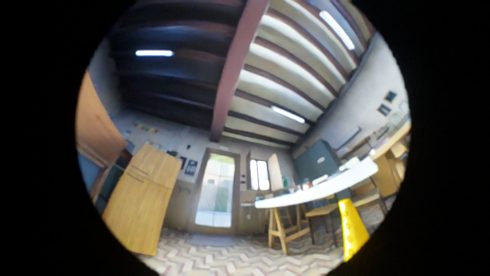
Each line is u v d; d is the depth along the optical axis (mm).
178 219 993
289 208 1777
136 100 2025
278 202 852
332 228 368
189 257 303
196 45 1338
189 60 1534
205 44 1354
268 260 356
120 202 236
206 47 1395
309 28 970
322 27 852
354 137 1311
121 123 1597
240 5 758
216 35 1224
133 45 871
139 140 1667
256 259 393
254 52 1512
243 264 323
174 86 1951
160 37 1018
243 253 515
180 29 1000
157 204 478
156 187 567
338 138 1761
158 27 765
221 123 2198
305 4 560
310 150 2206
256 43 1273
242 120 2784
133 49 926
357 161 590
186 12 782
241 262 352
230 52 1155
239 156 2638
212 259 357
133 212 276
